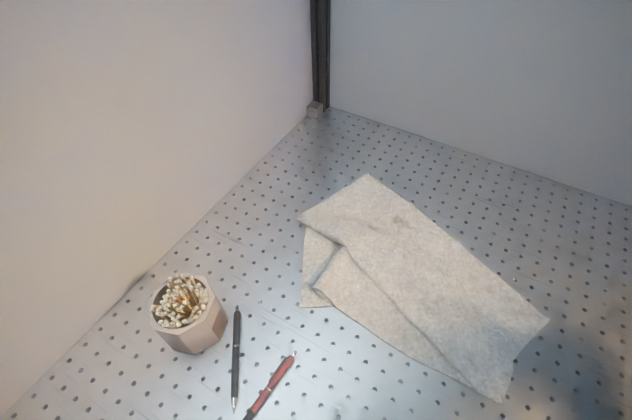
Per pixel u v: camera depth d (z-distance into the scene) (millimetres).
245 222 628
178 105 489
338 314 517
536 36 542
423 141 768
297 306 525
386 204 650
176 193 553
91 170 413
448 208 645
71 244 426
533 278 551
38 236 387
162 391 451
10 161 336
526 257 576
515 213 636
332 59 760
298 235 609
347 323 508
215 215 639
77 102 369
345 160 731
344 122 819
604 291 541
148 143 469
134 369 468
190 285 453
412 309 511
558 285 543
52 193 383
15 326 404
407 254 570
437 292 528
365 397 445
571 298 528
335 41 726
